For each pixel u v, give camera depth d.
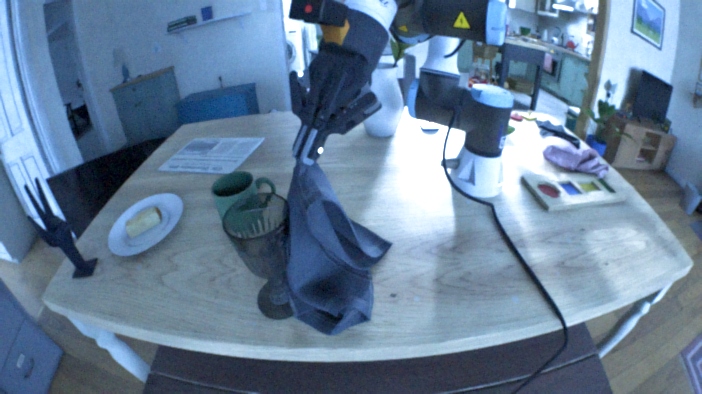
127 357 0.546
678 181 1.886
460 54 4.766
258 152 0.760
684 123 1.655
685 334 0.692
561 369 0.511
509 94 0.464
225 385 0.554
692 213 1.454
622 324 0.523
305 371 0.593
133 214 0.540
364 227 0.489
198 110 2.563
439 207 0.540
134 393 0.842
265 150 0.767
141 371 0.591
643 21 1.456
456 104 0.510
